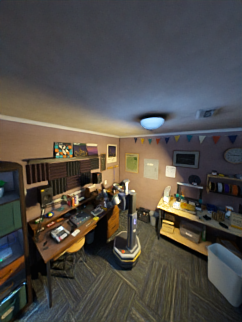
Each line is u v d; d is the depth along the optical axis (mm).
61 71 504
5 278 1060
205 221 1660
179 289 1403
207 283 1469
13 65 471
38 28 322
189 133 2211
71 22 306
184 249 1961
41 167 1593
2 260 1085
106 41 359
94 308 1227
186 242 1910
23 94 732
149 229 2432
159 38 347
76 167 2068
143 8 273
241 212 1704
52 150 1719
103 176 2822
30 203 1518
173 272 1594
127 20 299
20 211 1121
